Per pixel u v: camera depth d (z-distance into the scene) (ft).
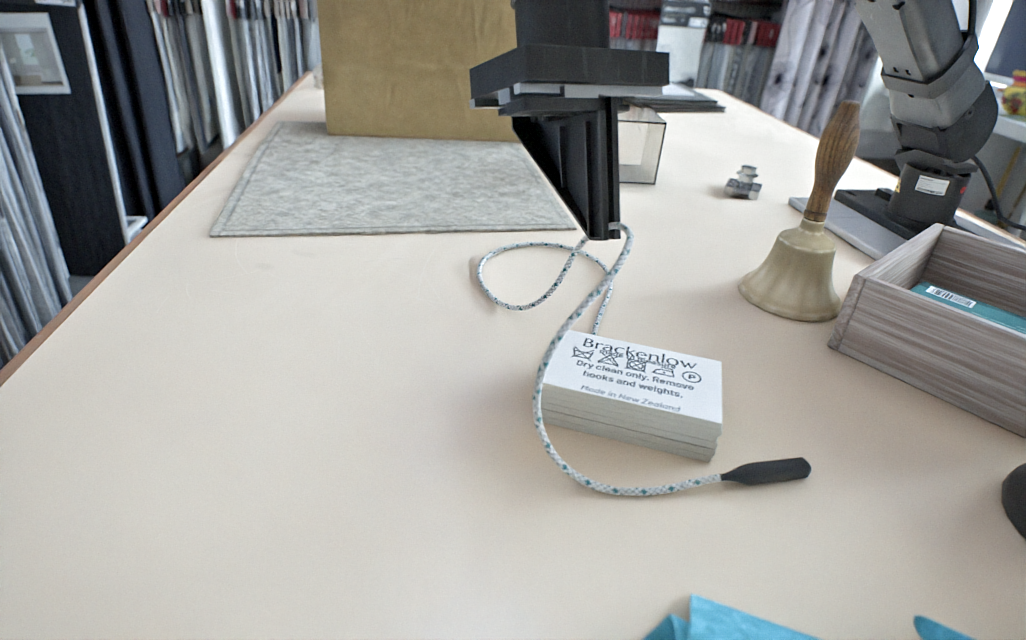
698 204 2.274
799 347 1.441
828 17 7.124
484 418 1.151
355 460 1.036
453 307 1.503
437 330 1.407
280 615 0.787
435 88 2.693
